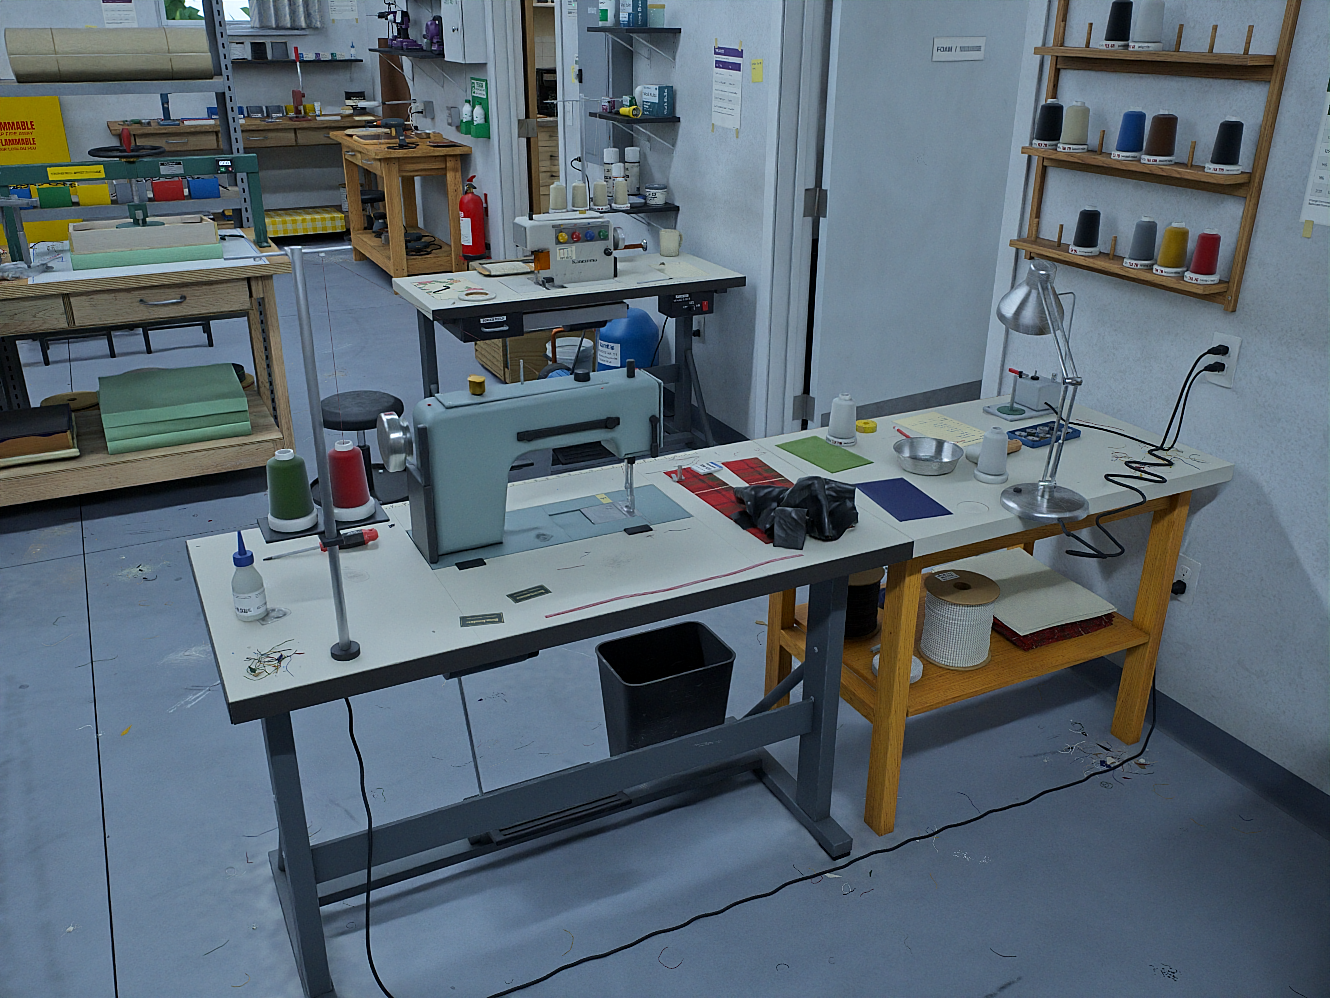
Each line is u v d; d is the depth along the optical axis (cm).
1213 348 248.5
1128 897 232.2
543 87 861.6
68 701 295.5
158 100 829.9
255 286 393.7
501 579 196.0
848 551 206.9
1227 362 250.2
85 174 383.5
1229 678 265.1
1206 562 265.2
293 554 203.8
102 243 375.9
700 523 217.8
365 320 655.9
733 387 454.4
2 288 354.2
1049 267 224.4
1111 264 262.9
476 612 185.3
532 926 224.0
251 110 858.1
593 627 185.0
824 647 229.7
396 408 388.3
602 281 410.1
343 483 166.3
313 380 154.9
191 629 329.9
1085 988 210.5
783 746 279.1
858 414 448.5
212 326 641.8
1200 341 256.0
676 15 442.7
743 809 257.1
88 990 208.9
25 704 294.1
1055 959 216.9
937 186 429.0
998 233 455.0
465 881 235.4
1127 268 259.0
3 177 373.3
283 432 416.7
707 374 472.4
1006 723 288.6
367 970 213.5
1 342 428.7
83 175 383.3
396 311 675.7
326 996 202.3
